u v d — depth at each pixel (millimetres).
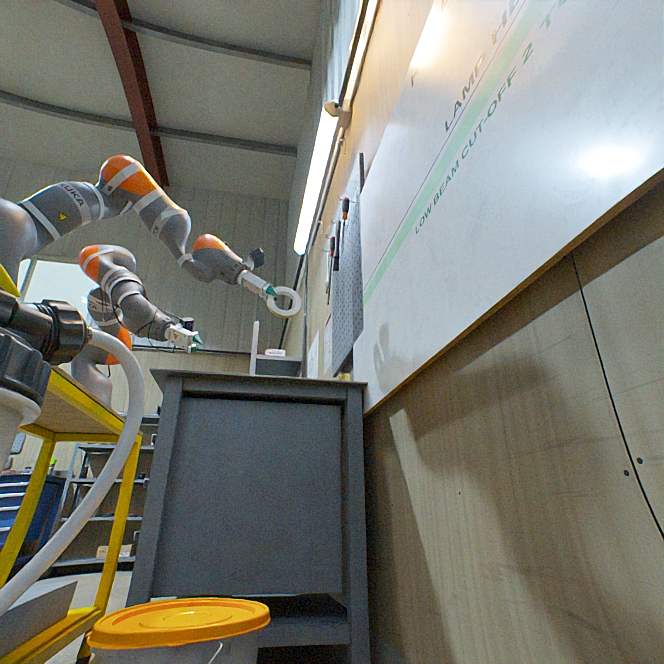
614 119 511
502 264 698
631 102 496
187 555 1208
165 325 1616
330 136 2251
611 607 520
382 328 1301
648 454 475
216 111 5718
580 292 582
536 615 627
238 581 1205
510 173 699
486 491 761
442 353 912
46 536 4719
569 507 572
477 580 769
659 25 495
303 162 5139
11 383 443
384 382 1239
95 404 1483
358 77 2162
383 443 1330
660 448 464
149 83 5365
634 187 472
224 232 6804
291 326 4818
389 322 1240
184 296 6241
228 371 5890
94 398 1466
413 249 1101
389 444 1276
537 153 635
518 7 742
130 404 725
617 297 524
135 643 623
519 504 670
